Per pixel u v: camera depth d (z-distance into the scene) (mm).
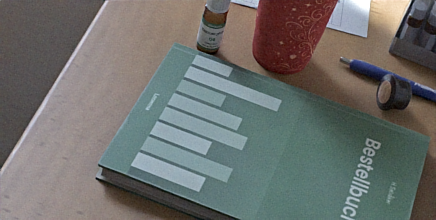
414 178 767
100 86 798
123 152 727
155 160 728
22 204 695
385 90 834
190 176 723
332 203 731
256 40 847
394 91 825
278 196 726
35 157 729
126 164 719
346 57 888
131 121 752
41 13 1616
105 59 823
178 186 714
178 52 822
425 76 890
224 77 810
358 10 942
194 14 890
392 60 897
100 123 767
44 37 1646
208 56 826
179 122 762
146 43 848
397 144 792
